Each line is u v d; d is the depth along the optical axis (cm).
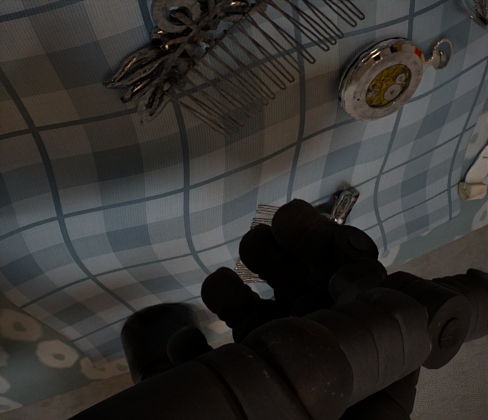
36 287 30.5
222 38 20.9
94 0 18.8
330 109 27.8
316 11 22.7
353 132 29.9
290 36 21.4
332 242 12.6
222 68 23.4
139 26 20.4
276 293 14.5
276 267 14.0
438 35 26.3
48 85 20.9
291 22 20.9
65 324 34.5
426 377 45.9
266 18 20.7
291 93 26.0
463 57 28.2
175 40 19.8
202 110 24.9
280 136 28.0
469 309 9.4
